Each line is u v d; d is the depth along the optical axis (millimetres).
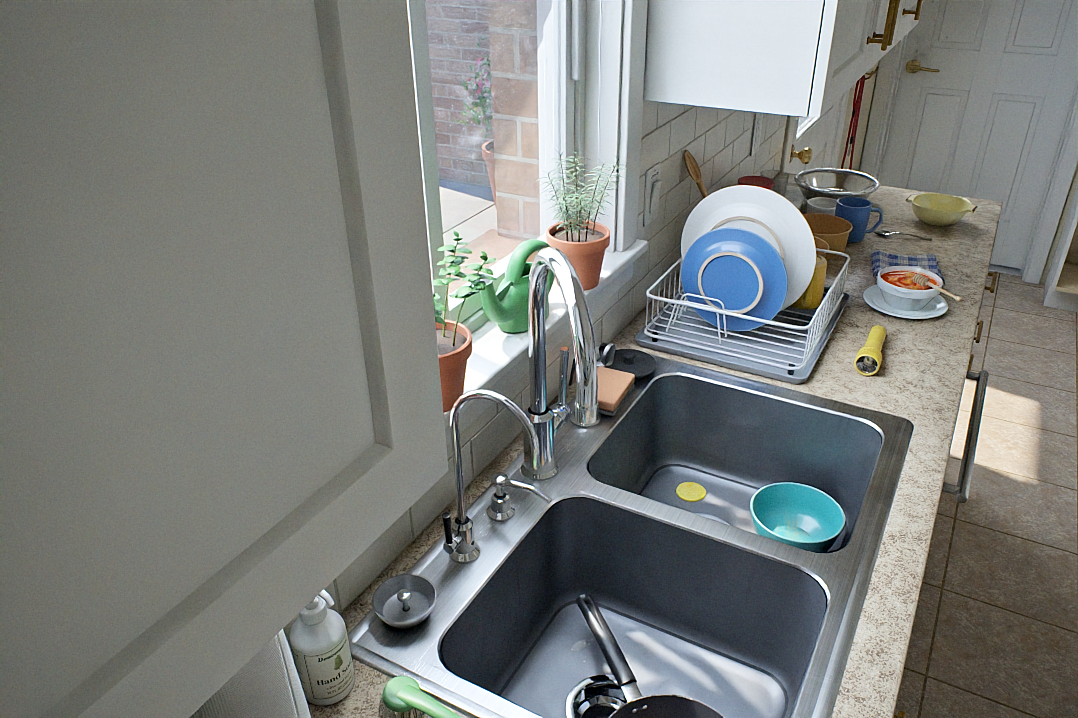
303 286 395
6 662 305
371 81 392
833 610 1026
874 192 2403
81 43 275
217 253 346
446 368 1045
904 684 2005
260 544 408
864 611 1027
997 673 2028
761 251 1515
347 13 368
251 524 403
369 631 1008
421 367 487
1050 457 2780
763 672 1178
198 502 369
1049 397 3100
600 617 1201
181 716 380
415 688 896
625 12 1353
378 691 935
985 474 2706
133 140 300
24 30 259
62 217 284
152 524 349
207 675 389
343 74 376
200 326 347
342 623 903
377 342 446
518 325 1275
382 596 1033
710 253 1558
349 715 909
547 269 1062
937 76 3900
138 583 350
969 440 1641
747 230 1515
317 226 394
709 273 1572
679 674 1186
